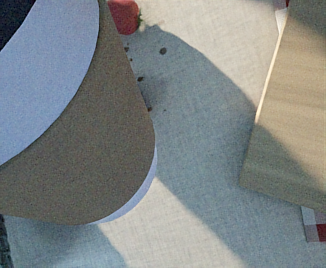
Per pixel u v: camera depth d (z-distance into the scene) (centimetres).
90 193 9.9
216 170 26.9
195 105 27.2
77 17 6.6
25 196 8.3
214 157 26.9
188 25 27.0
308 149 23.1
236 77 26.0
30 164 7.2
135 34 28.6
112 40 8.1
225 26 26.1
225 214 26.9
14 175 7.3
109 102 8.2
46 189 8.4
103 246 30.9
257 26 25.3
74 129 7.5
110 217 13.0
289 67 23.2
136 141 10.5
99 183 9.8
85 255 31.6
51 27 6.0
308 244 25.0
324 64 22.5
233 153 26.4
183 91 27.5
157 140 28.5
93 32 7.3
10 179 7.3
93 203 10.6
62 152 7.6
